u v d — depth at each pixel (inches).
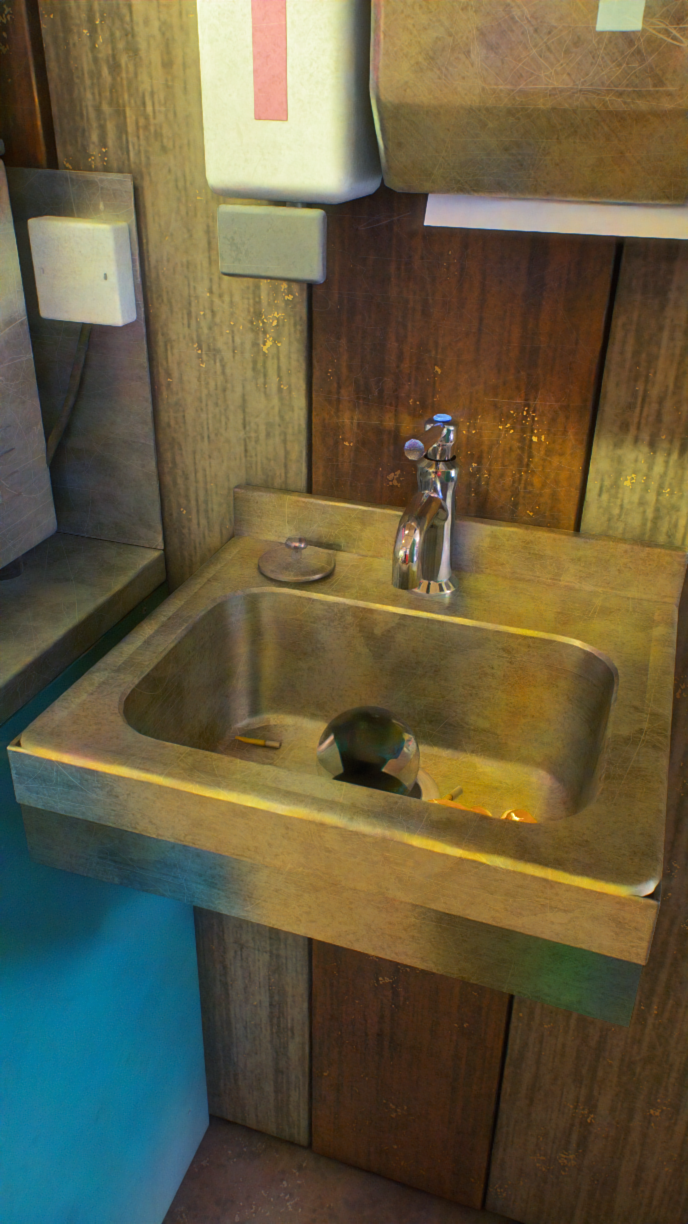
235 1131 53.73
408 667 31.16
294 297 31.15
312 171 25.50
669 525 30.57
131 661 27.46
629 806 22.26
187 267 31.87
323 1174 51.73
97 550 36.96
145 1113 44.90
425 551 30.76
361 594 31.36
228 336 32.50
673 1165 43.69
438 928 22.10
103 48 29.60
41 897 32.84
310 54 24.27
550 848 20.97
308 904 23.14
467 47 21.89
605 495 30.79
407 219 28.97
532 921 20.99
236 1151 52.75
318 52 24.19
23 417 32.26
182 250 31.66
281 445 33.71
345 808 21.91
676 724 33.67
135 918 40.23
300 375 32.30
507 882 20.72
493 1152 47.42
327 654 31.95
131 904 39.64
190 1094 50.25
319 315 31.17
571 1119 44.53
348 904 22.70
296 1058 49.15
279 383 32.67
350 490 33.66
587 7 20.85
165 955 43.95
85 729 24.54
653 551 30.49
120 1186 43.58
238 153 25.91
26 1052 33.69
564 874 20.24
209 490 35.50
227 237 26.64
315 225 25.72
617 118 21.78
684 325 27.81
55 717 24.91
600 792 22.69
